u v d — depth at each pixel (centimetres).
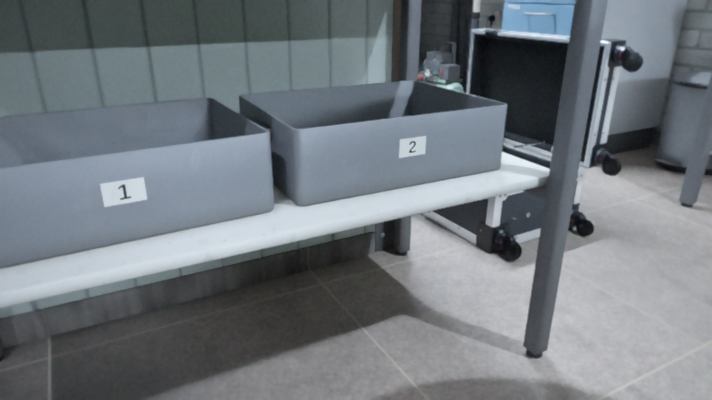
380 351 106.6
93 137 88.4
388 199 82.0
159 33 102.1
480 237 147.7
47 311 109.0
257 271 130.0
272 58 114.5
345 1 118.1
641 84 226.7
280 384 97.6
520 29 227.9
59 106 98.2
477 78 192.0
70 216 63.0
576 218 156.7
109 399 93.9
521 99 179.3
